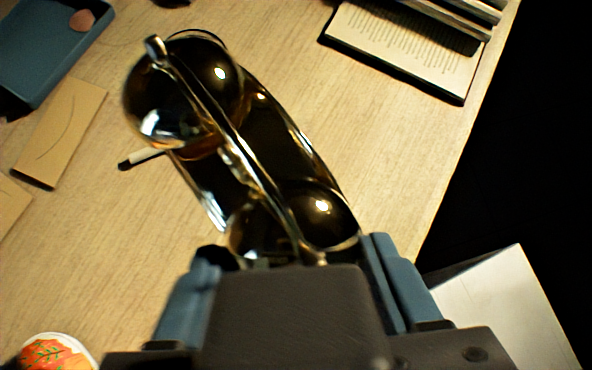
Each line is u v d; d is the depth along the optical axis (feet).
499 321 1.559
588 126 4.480
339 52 1.692
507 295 1.589
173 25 1.690
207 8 1.721
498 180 4.232
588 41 4.823
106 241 1.435
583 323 3.859
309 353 0.180
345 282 0.232
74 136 1.515
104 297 1.382
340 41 1.677
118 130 1.551
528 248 4.047
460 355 0.252
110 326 1.357
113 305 1.377
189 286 0.402
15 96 1.507
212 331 0.200
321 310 0.209
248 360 0.178
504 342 1.538
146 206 1.477
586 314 3.886
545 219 4.141
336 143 1.581
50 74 1.592
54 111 1.538
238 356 0.181
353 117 1.614
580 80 4.649
